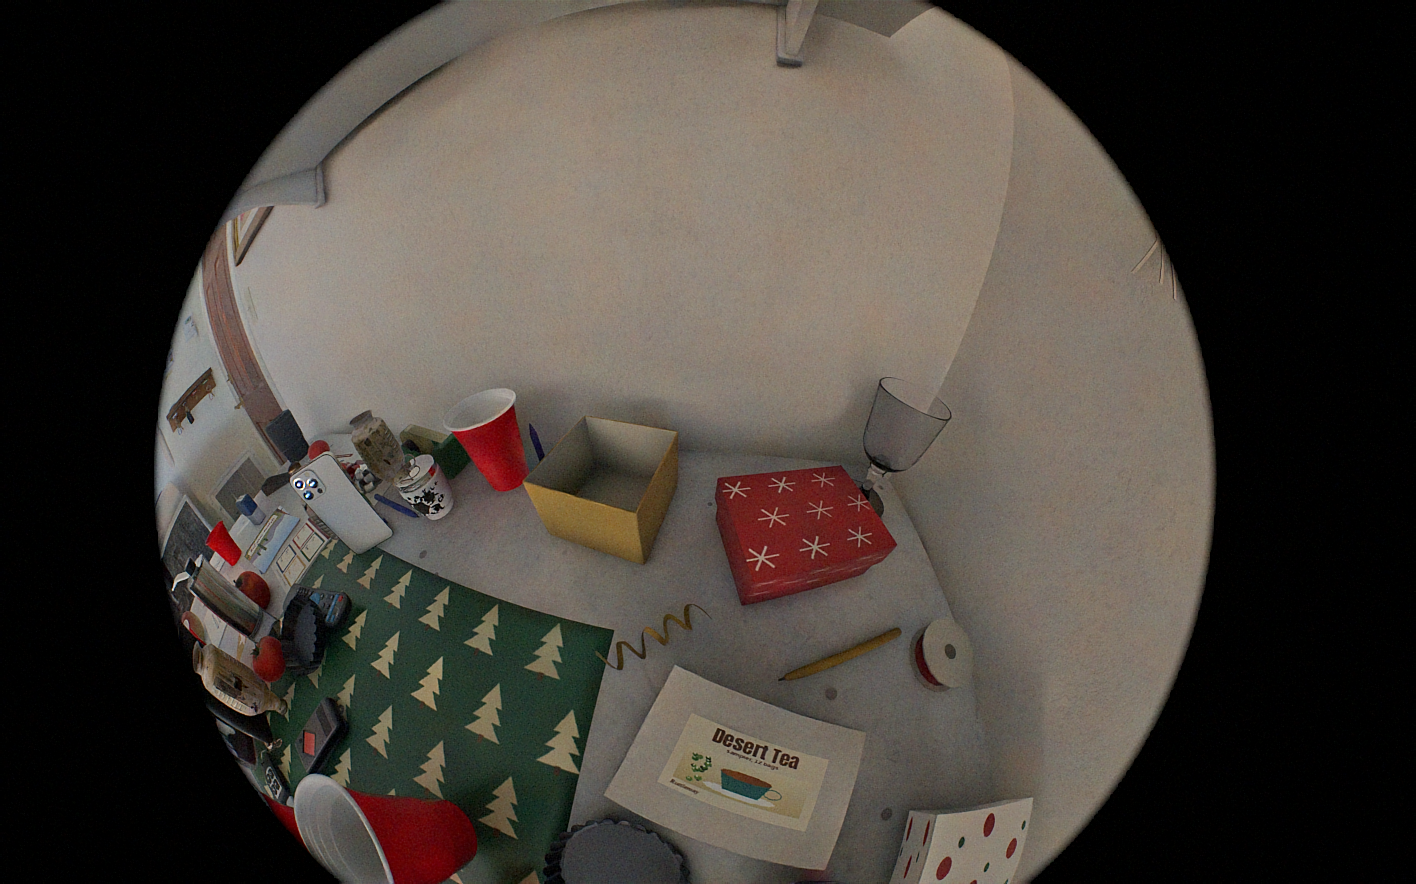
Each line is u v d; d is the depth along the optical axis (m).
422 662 0.174
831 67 0.092
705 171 0.196
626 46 0.092
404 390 0.385
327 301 0.238
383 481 0.336
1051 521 0.149
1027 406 0.181
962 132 0.095
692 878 0.084
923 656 0.189
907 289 0.248
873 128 0.133
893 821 0.097
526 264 0.263
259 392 0.347
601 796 0.128
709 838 0.090
